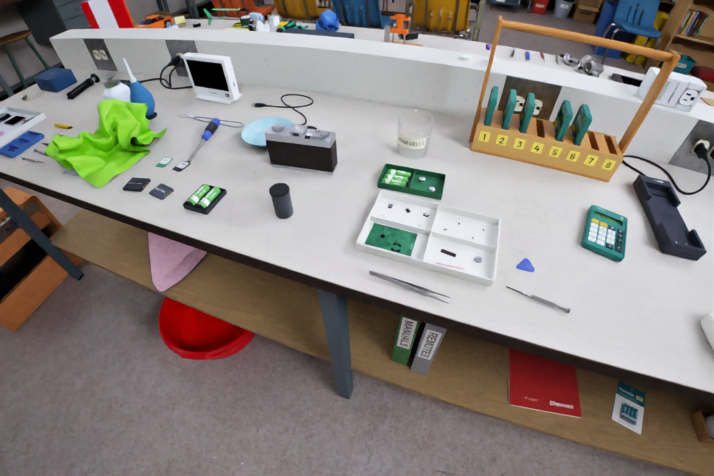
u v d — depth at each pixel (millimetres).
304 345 938
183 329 1211
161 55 944
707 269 465
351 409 1037
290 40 823
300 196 586
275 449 957
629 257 485
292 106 811
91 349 1161
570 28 4087
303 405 1046
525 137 613
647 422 760
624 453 717
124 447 943
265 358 1152
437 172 606
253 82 909
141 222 554
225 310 1014
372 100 827
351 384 997
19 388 1047
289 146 599
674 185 605
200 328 1225
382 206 563
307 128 626
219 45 856
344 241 514
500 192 589
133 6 3513
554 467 900
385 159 658
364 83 800
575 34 488
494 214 551
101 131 659
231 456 941
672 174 634
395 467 923
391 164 624
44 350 1150
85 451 927
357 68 778
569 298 439
